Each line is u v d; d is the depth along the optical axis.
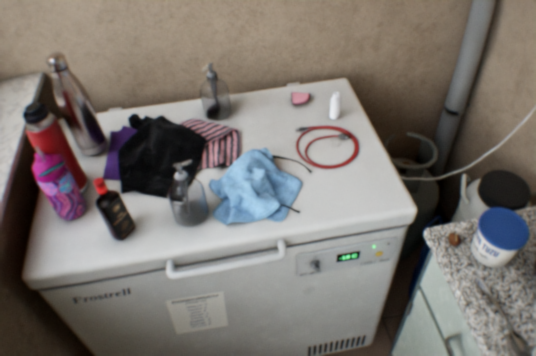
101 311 1.104
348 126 1.247
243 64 1.419
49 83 1.340
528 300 0.842
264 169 1.099
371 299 1.335
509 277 0.882
